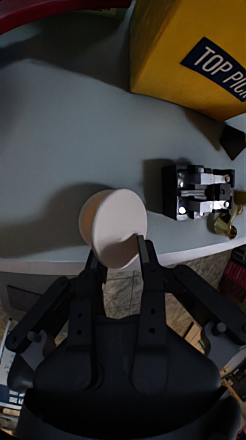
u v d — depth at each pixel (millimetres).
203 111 127
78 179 120
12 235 111
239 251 1075
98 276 85
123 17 63
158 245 164
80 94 97
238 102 88
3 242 109
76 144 111
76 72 87
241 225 220
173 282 69
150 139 130
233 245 225
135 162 132
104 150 120
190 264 983
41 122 95
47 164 108
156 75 78
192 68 62
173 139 136
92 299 58
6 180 98
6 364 328
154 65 66
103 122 112
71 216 127
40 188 111
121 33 78
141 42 57
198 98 103
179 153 143
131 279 845
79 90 96
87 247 139
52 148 106
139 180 138
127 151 127
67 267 137
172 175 122
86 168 120
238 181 187
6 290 343
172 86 91
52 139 103
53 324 55
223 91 80
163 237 164
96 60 87
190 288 58
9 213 106
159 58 58
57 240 128
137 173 135
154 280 68
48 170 110
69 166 115
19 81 71
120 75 101
